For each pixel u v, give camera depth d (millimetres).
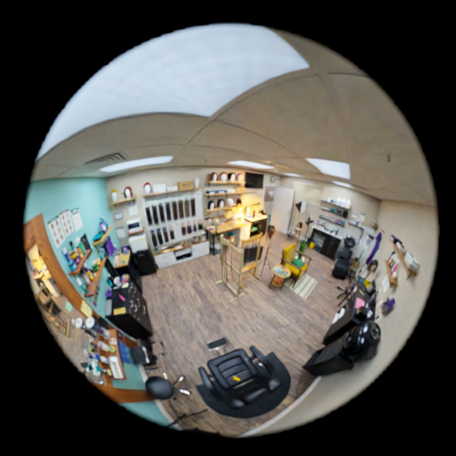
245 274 2899
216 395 309
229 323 1704
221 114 431
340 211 2917
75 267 414
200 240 3415
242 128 618
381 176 448
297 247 4081
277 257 3552
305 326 1467
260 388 303
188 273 2824
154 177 2256
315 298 2016
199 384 617
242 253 1733
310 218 3820
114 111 139
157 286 2285
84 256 612
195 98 267
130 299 1112
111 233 1781
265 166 2611
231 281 2675
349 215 2765
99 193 1277
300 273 2309
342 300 1578
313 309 1770
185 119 443
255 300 2178
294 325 1544
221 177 3126
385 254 926
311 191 3818
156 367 687
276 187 4994
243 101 305
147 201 2306
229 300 2181
